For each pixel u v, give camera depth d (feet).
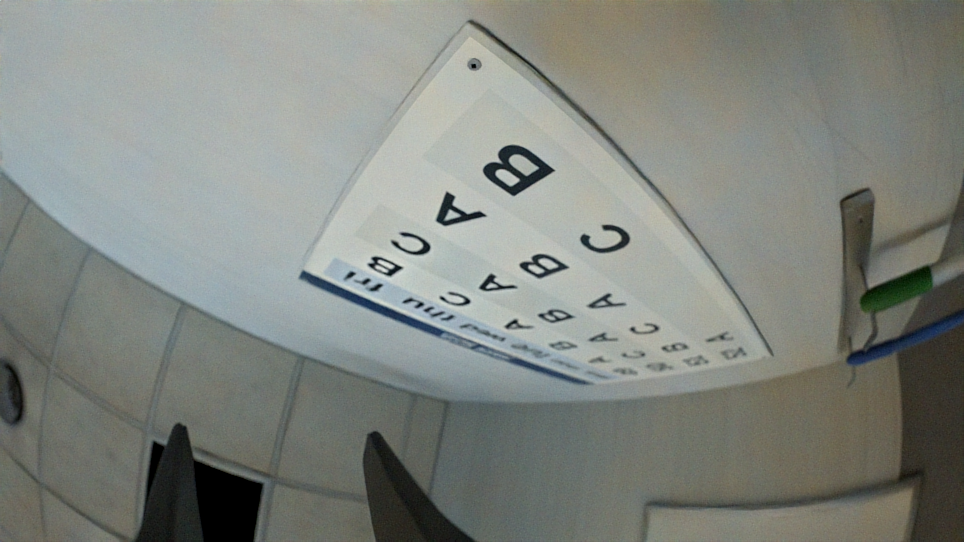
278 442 4.000
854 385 1.441
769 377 2.094
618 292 1.196
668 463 2.552
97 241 2.434
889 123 0.330
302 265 1.499
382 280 1.466
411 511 0.188
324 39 0.538
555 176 0.763
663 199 0.761
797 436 1.704
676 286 1.086
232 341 4.038
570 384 2.884
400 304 1.694
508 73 0.554
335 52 0.565
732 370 1.984
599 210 0.835
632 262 1.010
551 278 1.190
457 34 0.501
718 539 1.759
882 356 0.907
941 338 0.782
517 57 0.530
